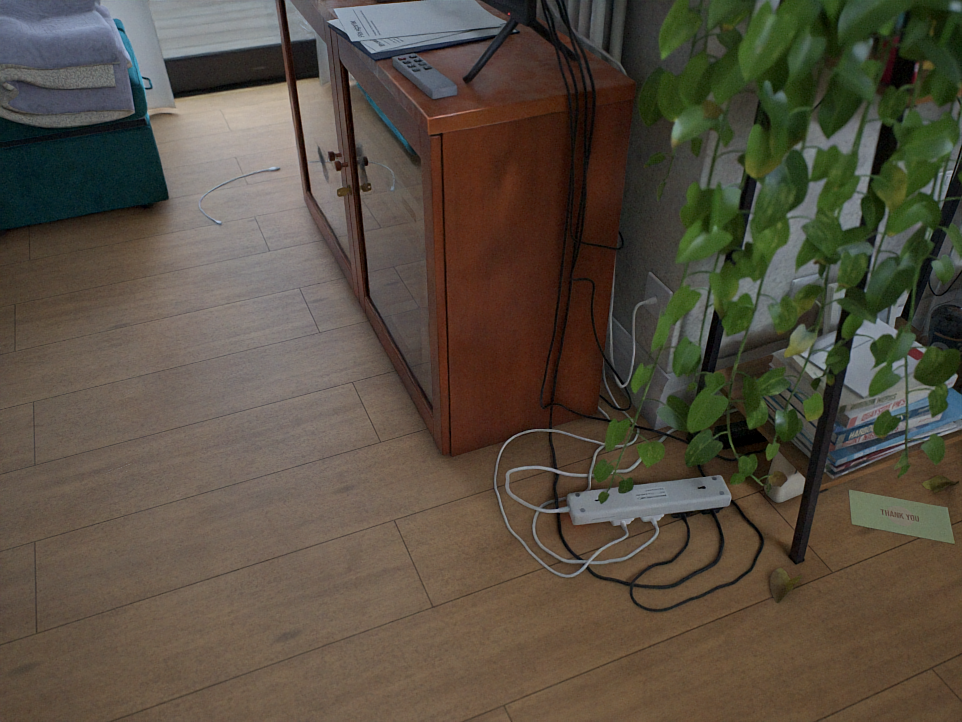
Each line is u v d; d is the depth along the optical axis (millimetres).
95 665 1461
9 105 2259
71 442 1884
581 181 1545
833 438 1512
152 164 2589
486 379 1747
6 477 1803
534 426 1893
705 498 1677
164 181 2636
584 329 1774
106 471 1816
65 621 1529
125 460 1841
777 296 1832
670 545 1659
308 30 2066
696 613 1539
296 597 1568
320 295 2326
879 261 1901
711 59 1437
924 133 1098
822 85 1530
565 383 1850
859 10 994
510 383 1782
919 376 1305
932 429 1601
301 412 1959
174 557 1639
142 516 1719
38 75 2264
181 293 2335
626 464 1828
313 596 1569
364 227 2030
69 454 1855
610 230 1642
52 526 1699
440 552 1647
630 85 1462
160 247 2521
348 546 1659
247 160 2969
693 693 1419
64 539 1674
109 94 2365
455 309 1605
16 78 2224
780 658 1469
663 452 1397
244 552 1648
